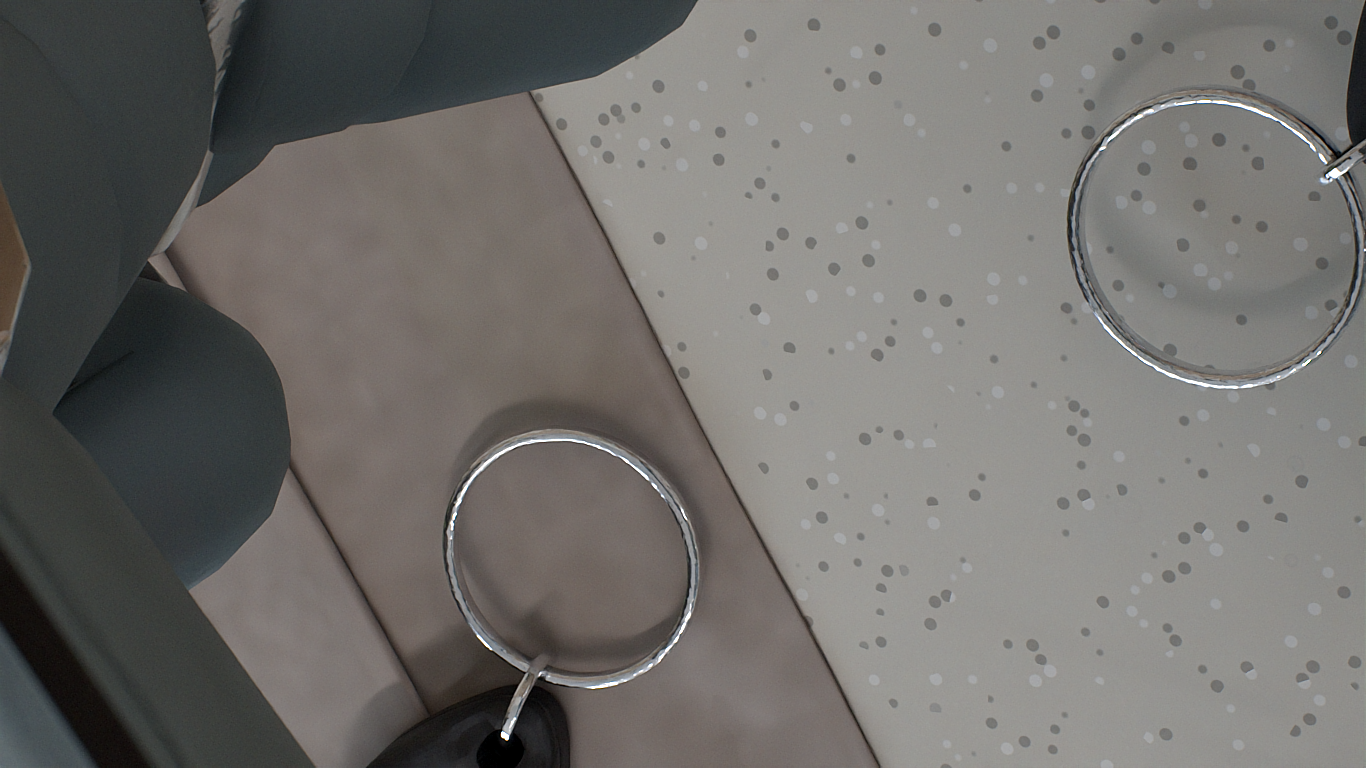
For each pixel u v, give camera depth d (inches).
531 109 13.12
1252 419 12.24
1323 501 12.22
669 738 13.72
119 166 3.39
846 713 13.41
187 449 6.02
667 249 13.09
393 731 14.14
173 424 6.02
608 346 13.30
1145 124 12.04
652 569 13.47
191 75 3.57
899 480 12.98
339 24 3.91
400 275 13.60
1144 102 11.73
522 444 13.40
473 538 13.79
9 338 2.86
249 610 14.33
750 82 12.69
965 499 12.88
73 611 2.57
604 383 13.34
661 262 13.12
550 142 13.13
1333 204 11.83
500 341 13.48
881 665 13.29
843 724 13.43
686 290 13.12
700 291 13.09
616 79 12.94
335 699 14.26
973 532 12.91
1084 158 11.90
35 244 3.16
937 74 12.33
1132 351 12.07
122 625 2.60
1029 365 12.57
